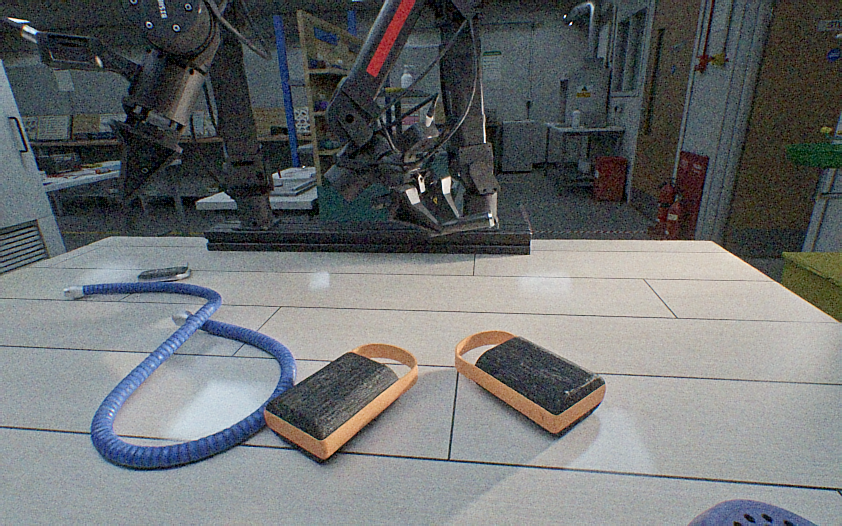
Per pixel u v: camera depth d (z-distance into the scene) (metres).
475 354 0.482
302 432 0.337
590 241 0.842
